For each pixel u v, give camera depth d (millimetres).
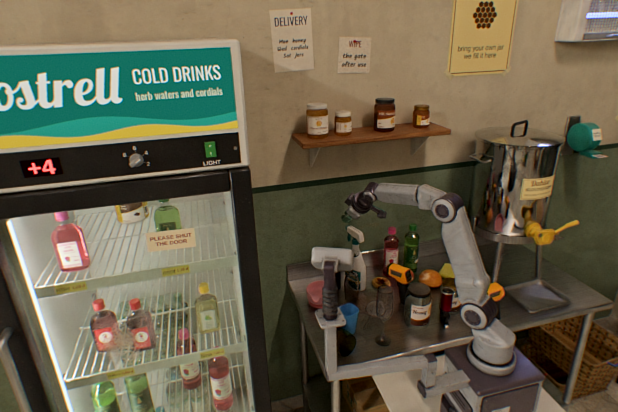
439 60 1668
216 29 1399
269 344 1929
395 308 1624
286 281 1833
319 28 1493
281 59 1491
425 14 1584
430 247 1977
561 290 1703
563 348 2039
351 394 1792
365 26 1537
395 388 1313
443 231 1095
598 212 2238
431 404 1253
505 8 1665
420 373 1367
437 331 1494
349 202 1344
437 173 1857
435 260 1950
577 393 2103
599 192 2187
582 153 1899
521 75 1800
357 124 1666
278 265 1793
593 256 2354
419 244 1952
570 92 1906
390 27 1564
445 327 1500
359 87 1613
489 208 1649
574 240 2264
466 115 1793
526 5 1690
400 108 1694
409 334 1484
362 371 998
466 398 1095
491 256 1969
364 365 1009
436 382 1064
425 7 1575
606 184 2180
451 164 1860
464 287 1095
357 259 1697
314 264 931
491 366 1076
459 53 1677
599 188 2176
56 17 1264
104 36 1316
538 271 1770
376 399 1724
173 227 1130
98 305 1145
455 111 1771
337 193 1750
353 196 1329
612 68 1924
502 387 1047
